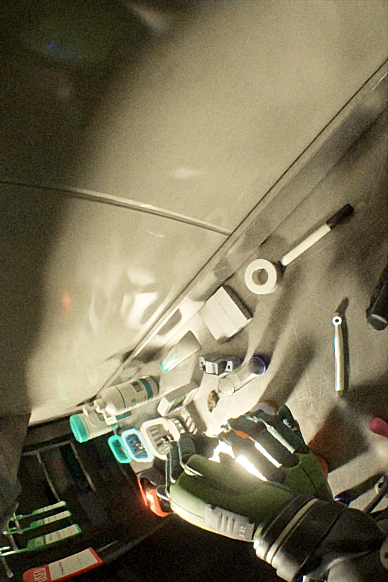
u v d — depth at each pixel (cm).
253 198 24.8
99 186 14.2
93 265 20.6
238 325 34.2
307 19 6.5
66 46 5.2
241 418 21.3
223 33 7.5
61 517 19.1
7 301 17.0
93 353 37.8
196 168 17.4
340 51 9.4
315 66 11.0
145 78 9.0
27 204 11.8
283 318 31.0
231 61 9.7
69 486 145.4
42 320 22.5
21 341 23.0
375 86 12.5
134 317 34.6
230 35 7.7
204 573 69.2
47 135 9.0
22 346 23.9
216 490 11.7
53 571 5.4
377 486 13.7
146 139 12.9
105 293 25.4
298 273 29.2
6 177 9.3
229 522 9.6
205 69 9.8
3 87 5.0
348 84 13.4
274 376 31.9
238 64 10.0
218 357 36.5
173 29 6.6
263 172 21.6
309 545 5.3
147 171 15.3
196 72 9.8
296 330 29.6
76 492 144.7
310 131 18.6
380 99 14.5
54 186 12.1
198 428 43.5
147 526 119.9
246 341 35.4
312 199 26.9
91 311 26.8
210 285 35.7
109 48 6.4
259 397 33.6
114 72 7.9
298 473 13.8
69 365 36.7
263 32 7.8
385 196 19.7
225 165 18.5
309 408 27.6
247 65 10.2
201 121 13.5
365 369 22.4
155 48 7.4
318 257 27.1
